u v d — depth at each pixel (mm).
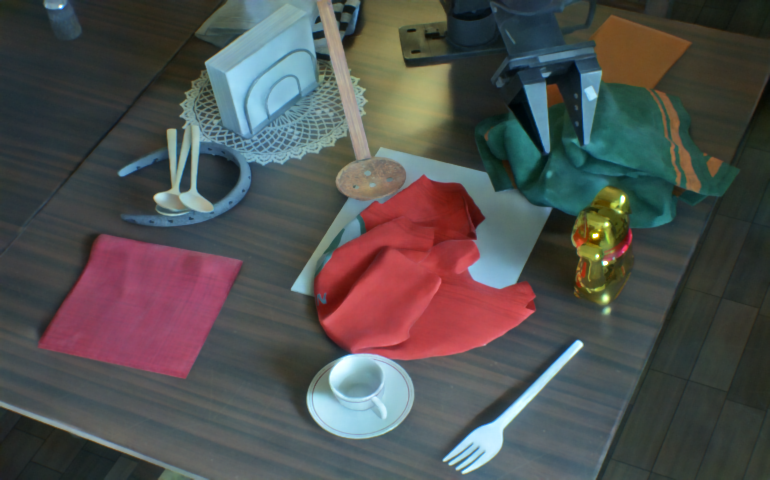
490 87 1584
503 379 1293
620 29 1636
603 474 2021
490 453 1231
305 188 1492
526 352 1313
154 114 1596
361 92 1593
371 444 1253
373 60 1635
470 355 1315
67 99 1627
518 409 1257
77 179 1529
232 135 1560
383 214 1438
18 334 1377
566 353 1300
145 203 1494
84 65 1670
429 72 1611
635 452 2043
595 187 1430
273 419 1281
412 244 1387
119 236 1462
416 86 1596
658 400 2105
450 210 1435
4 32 1728
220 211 1461
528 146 1455
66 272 1432
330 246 1410
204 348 1346
